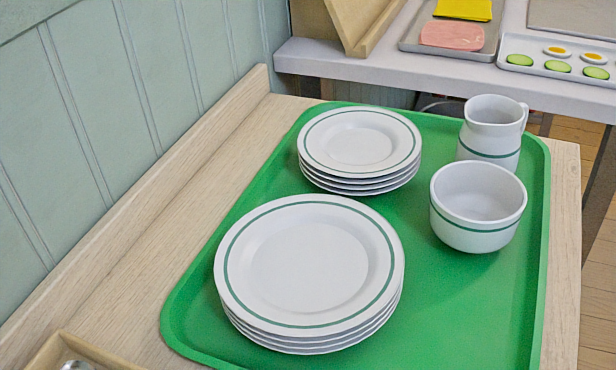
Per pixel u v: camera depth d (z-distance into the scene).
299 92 0.932
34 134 0.407
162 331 0.428
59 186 0.447
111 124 0.496
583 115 0.643
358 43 0.774
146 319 0.463
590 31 0.783
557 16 0.838
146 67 0.527
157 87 0.552
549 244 0.492
